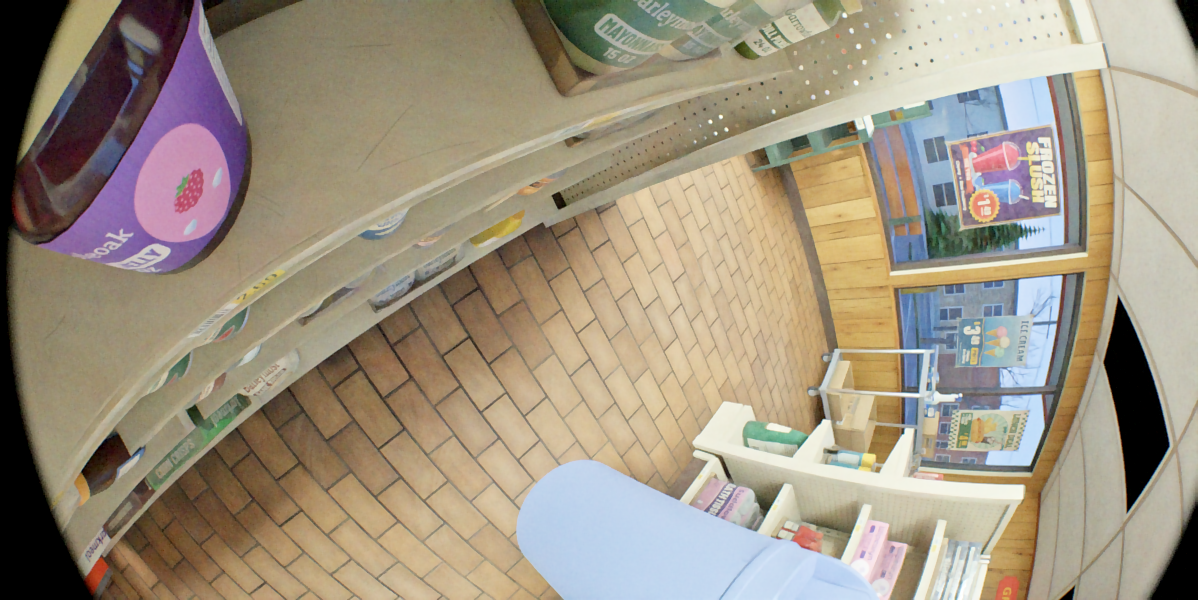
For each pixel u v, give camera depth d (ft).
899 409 8.021
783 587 1.569
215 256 0.258
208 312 0.248
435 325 2.983
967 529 2.275
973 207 5.010
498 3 0.529
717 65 0.975
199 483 1.283
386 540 2.360
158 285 0.194
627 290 4.460
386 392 2.630
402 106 0.429
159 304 0.194
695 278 5.327
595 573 2.252
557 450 3.651
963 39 0.911
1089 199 2.739
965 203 5.113
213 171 0.185
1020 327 4.918
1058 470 3.995
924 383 5.763
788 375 7.228
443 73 0.469
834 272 7.882
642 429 4.448
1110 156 2.038
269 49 0.286
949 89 1.030
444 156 0.472
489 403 3.236
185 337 0.221
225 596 1.025
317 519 1.992
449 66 0.475
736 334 5.946
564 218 3.476
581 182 3.193
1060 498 3.333
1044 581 2.280
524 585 3.144
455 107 0.483
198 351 0.557
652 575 2.011
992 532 2.005
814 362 8.278
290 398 2.066
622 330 4.362
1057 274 3.842
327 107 0.357
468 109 0.496
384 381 2.631
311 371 2.223
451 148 0.479
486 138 0.515
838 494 3.566
